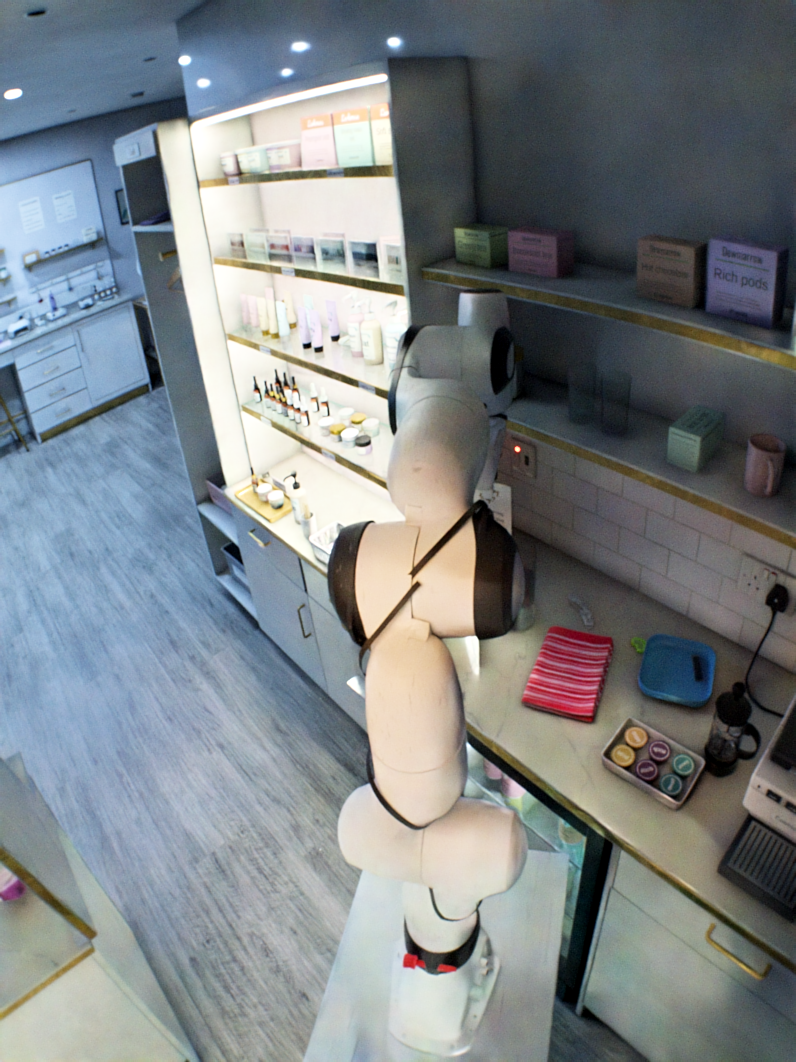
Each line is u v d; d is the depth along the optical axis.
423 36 1.440
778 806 0.853
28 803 1.244
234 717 2.657
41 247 5.211
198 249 2.201
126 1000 1.258
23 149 4.791
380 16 1.509
